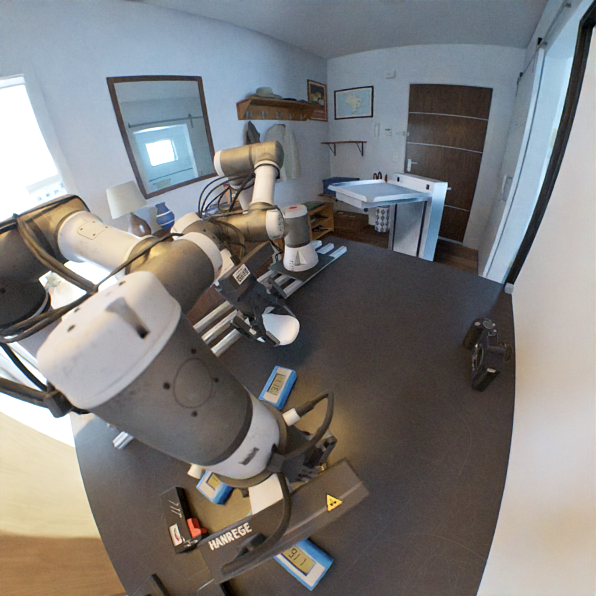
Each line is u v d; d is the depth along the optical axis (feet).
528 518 0.516
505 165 5.488
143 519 0.560
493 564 0.490
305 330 1.769
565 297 0.995
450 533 0.669
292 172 7.574
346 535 0.695
